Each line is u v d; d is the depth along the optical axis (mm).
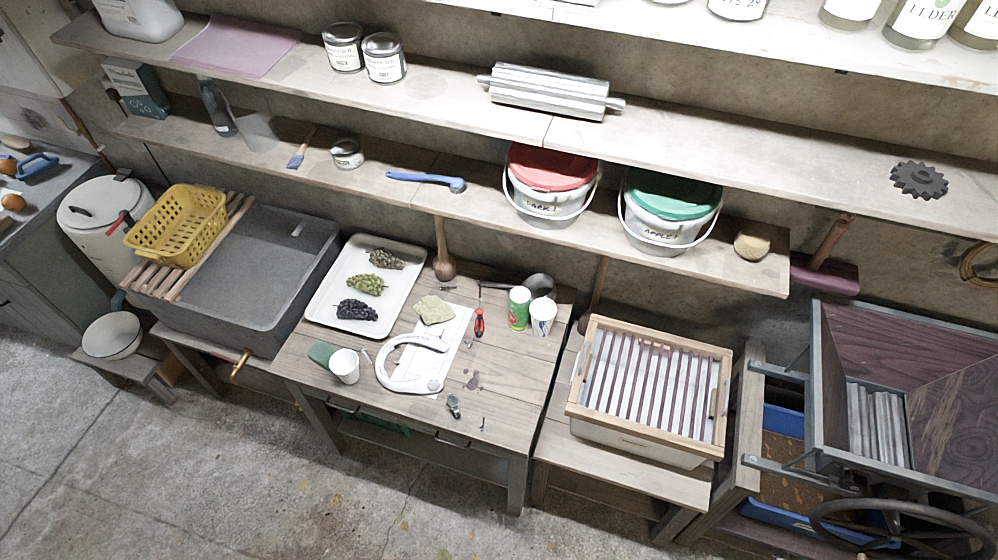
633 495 2221
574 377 1780
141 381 2369
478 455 2278
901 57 949
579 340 2141
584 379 1812
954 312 1597
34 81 1823
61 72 1830
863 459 1330
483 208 1594
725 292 1831
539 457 1870
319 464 2456
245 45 1511
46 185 2282
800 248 1596
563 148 1282
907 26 929
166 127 1814
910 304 1625
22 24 1686
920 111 1208
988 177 1206
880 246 1505
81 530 2293
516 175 1421
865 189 1184
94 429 2553
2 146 2429
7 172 2280
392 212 2064
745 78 1273
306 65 1464
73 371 2731
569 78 1280
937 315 1625
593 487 2240
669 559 2227
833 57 953
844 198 1168
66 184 2286
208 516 2326
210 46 1508
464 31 1406
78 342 2599
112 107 2112
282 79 1426
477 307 1992
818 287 1530
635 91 1384
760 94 1290
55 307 2347
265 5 1536
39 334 2714
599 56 1343
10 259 2121
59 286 2338
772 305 1809
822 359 1504
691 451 1659
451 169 1693
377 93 1390
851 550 1636
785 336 1904
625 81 1372
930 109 1199
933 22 907
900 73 939
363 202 2073
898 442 1602
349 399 1794
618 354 1851
